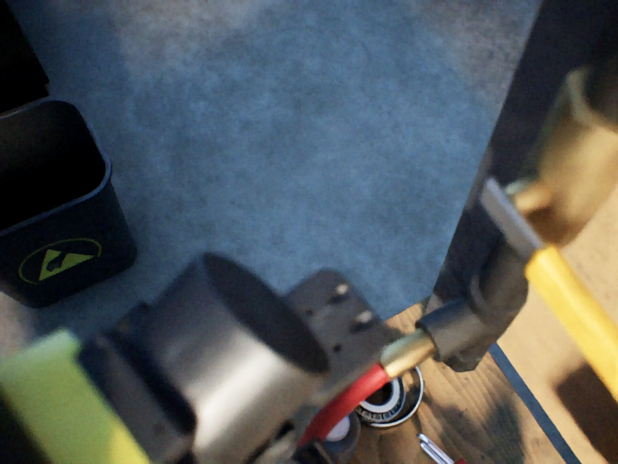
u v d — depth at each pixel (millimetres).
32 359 207
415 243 1687
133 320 346
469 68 1918
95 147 1317
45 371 202
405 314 677
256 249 1651
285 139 1783
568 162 264
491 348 1590
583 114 243
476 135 1828
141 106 1794
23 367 204
